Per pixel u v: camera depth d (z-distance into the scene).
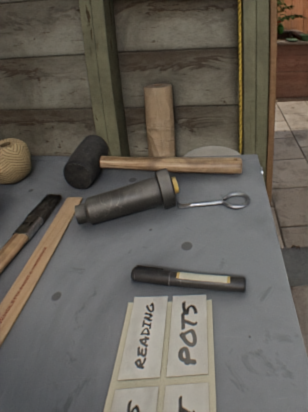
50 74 0.967
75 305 0.297
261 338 0.262
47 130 1.023
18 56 0.952
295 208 1.475
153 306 0.295
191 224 0.419
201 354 0.249
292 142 2.146
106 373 0.239
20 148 0.512
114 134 0.924
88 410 0.218
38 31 0.929
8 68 0.964
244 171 0.545
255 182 0.511
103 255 0.364
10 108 1.003
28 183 0.514
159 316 0.285
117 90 0.932
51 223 0.413
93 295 0.309
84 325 0.277
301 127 2.373
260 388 0.226
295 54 2.916
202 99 0.983
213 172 0.531
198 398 0.220
